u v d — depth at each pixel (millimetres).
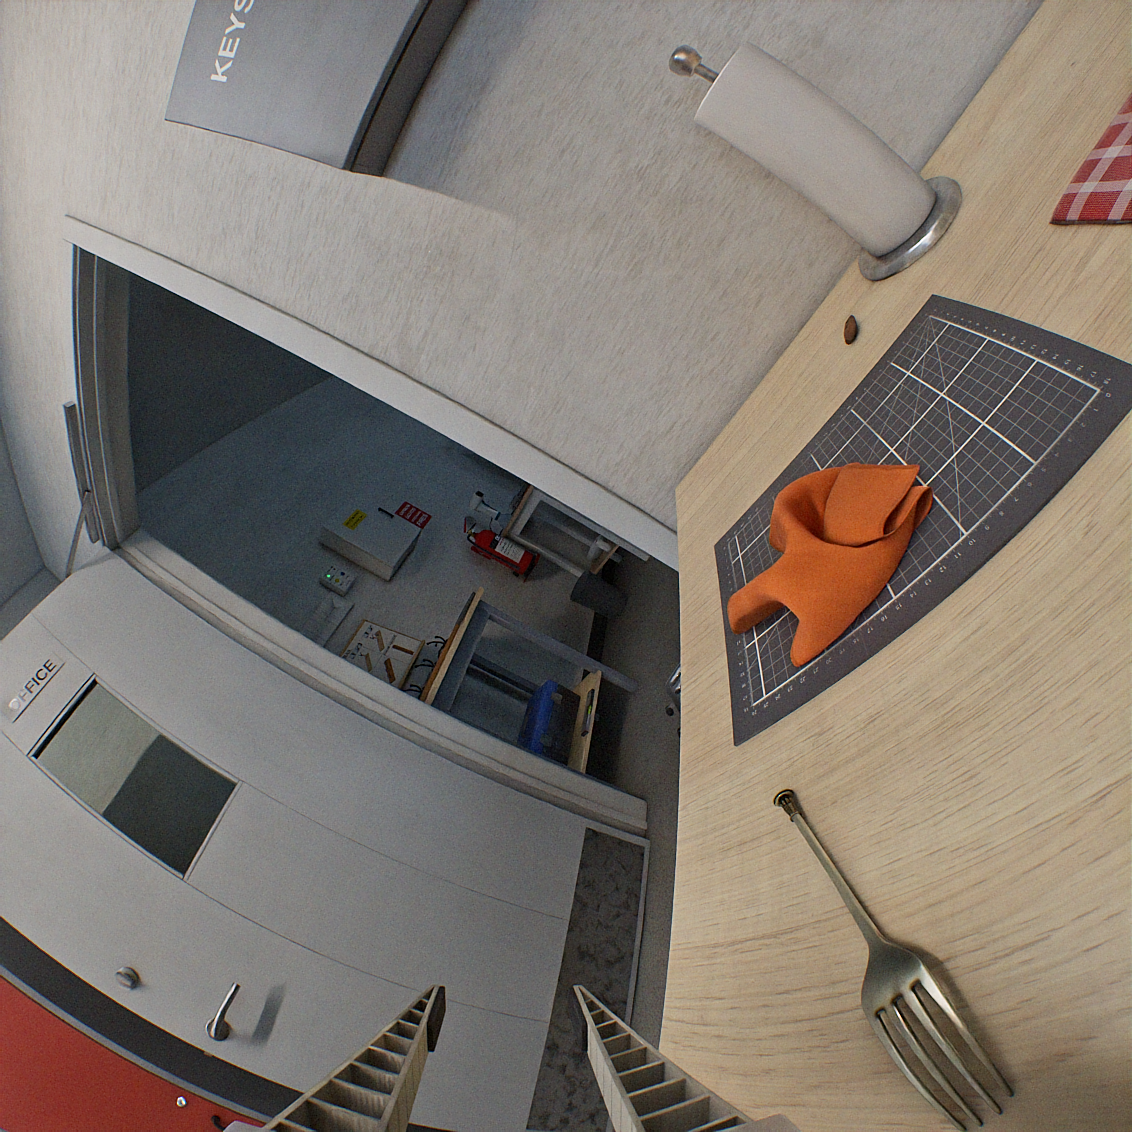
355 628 2074
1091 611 104
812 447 351
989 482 172
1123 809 66
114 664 892
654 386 578
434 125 413
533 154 427
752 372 540
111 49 289
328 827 970
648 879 1281
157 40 296
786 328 497
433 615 2363
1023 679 123
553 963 977
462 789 1222
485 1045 753
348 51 295
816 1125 81
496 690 2250
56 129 360
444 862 1054
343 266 538
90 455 858
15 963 416
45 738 671
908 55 251
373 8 262
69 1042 367
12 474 989
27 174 406
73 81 309
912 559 205
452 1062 693
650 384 578
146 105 364
